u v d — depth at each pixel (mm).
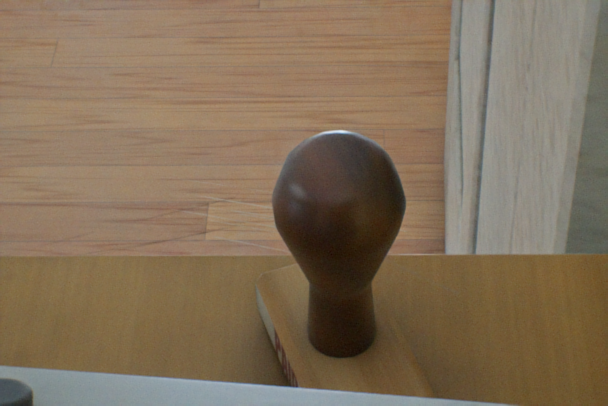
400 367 269
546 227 423
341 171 240
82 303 308
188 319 303
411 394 264
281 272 289
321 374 269
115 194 1444
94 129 1521
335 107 1535
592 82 356
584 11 345
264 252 1375
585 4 344
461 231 1003
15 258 319
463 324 299
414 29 1634
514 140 586
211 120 1526
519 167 568
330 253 243
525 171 498
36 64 1610
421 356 293
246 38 1633
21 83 1585
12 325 304
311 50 1612
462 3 1175
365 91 1553
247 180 1453
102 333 301
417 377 267
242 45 1623
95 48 1628
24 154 1495
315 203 239
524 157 503
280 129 1511
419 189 1433
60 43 1638
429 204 1416
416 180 1443
